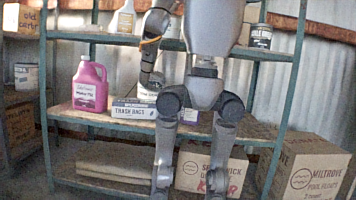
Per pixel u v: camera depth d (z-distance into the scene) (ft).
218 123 2.320
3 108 2.901
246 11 3.211
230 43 1.888
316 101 4.898
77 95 3.002
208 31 1.858
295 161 2.873
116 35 2.543
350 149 5.104
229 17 1.824
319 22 4.479
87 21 4.948
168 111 2.108
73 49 5.015
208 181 2.309
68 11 4.836
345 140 5.043
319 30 3.950
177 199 2.948
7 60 5.227
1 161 3.056
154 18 1.652
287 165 3.030
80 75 2.976
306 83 4.848
